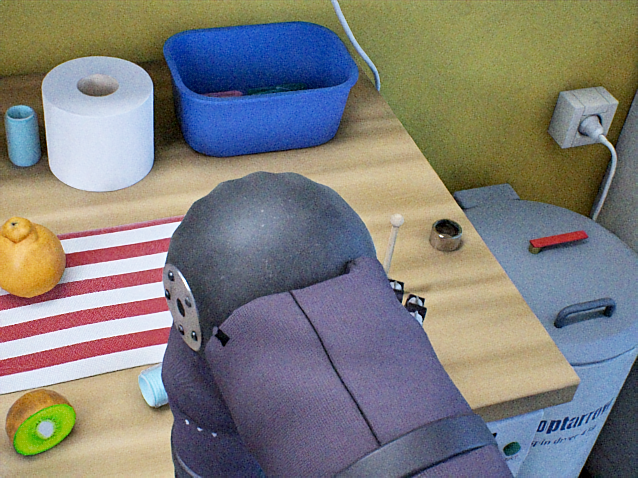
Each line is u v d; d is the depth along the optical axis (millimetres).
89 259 991
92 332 921
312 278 425
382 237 1061
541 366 946
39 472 808
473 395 911
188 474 583
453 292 1009
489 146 1602
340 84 1111
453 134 1555
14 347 899
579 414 1435
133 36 1243
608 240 1513
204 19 1262
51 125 1037
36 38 1200
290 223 429
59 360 892
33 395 799
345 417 390
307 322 408
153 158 1118
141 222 1038
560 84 1562
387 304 425
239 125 1103
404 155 1173
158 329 931
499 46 1464
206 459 563
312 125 1138
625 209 1708
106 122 1013
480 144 1591
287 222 429
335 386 396
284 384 403
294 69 1234
